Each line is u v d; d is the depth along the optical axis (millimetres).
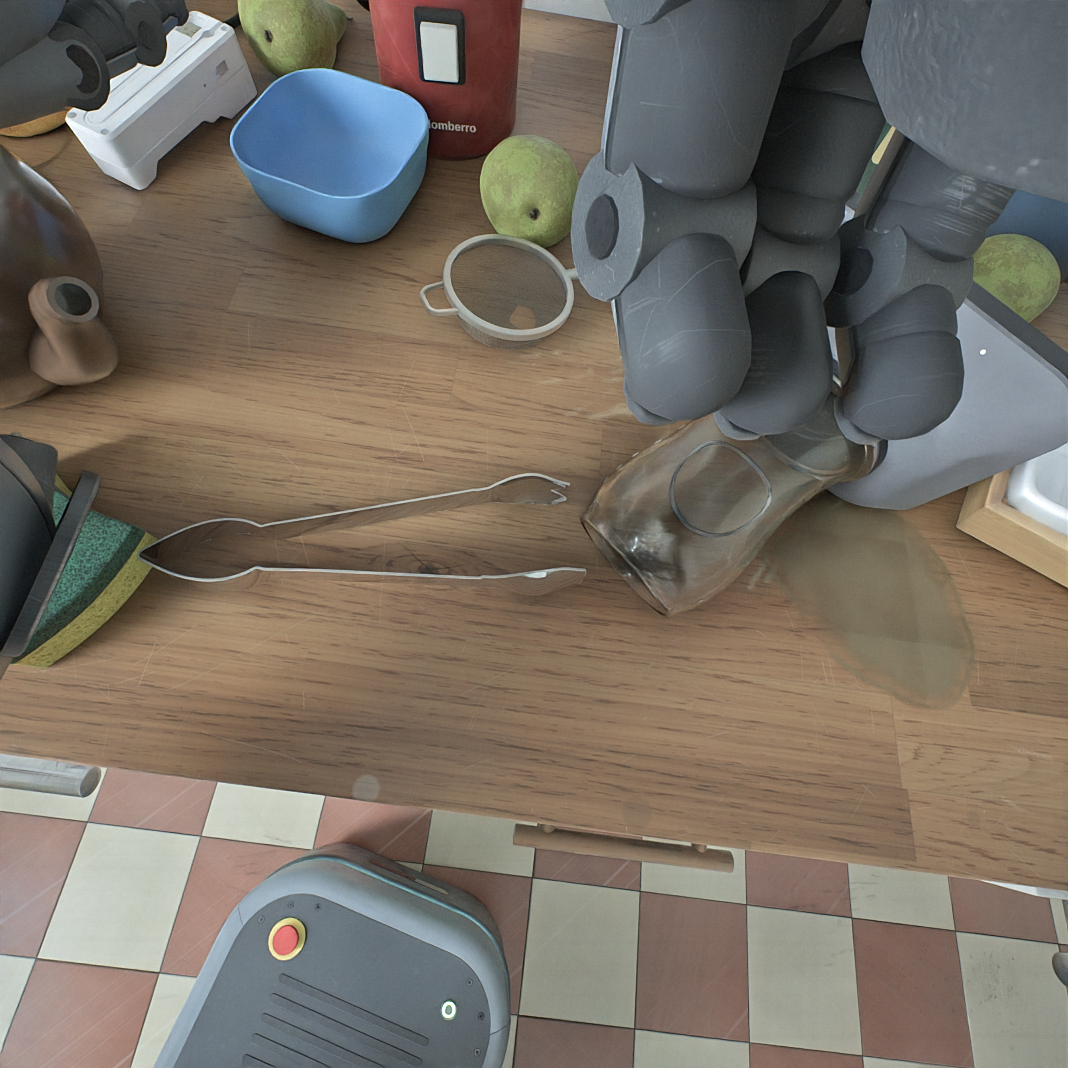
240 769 234
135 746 234
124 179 343
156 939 932
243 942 736
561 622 267
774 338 71
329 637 257
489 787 239
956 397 74
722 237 61
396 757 240
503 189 308
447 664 256
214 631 254
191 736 237
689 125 53
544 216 316
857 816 245
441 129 357
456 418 305
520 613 267
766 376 71
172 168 357
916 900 1037
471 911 853
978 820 248
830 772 251
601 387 319
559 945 970
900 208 71
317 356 313
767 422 75
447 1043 713
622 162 57
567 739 248
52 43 170
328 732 242
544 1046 918
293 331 318
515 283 343
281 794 1024
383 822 1019
